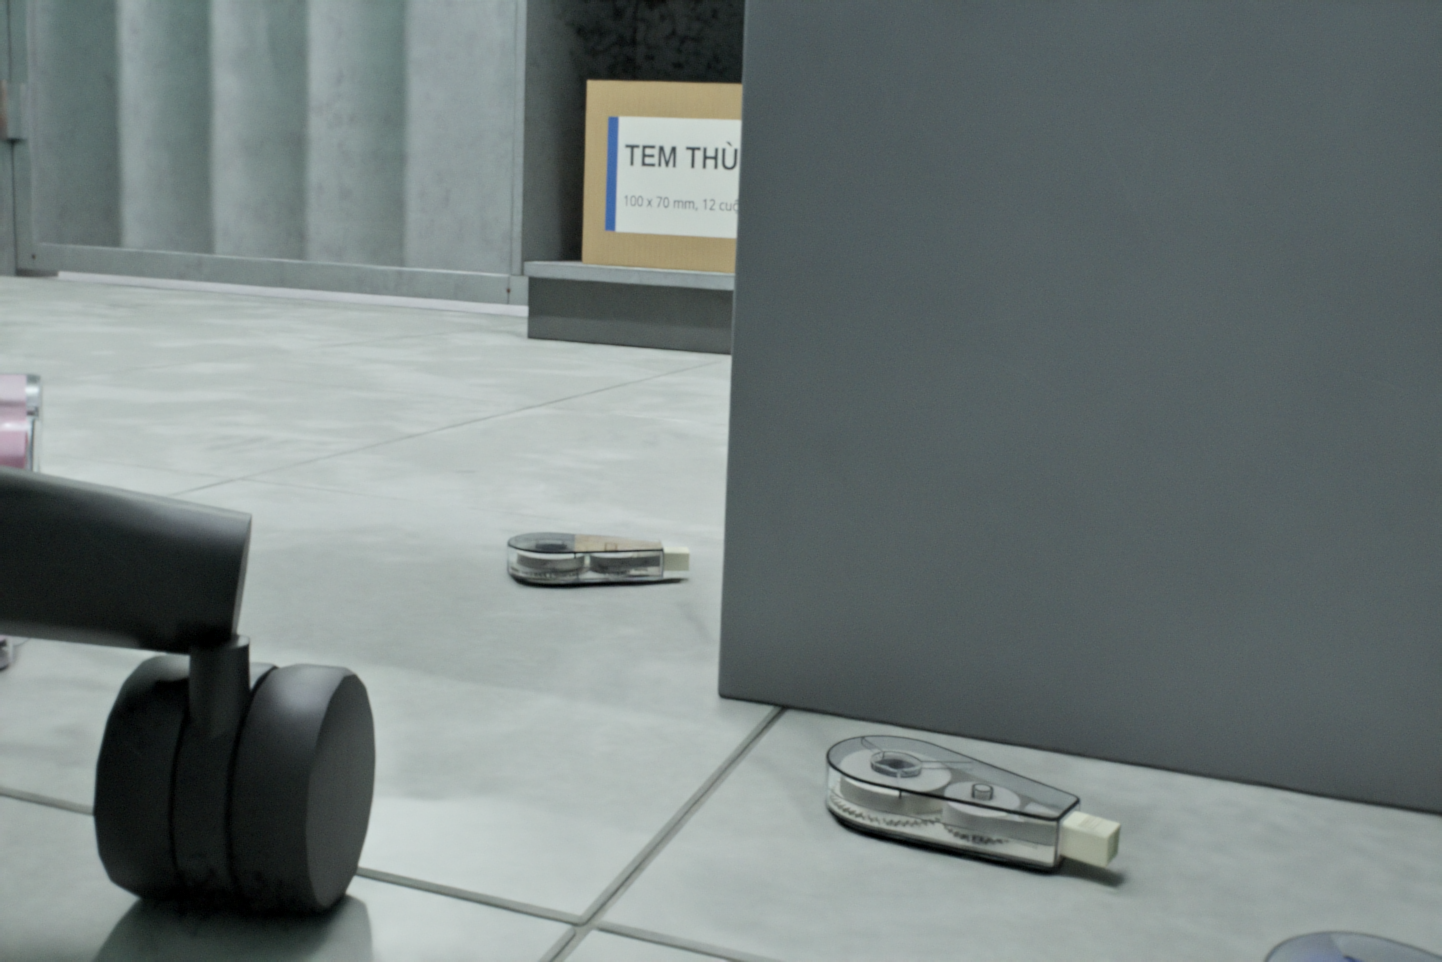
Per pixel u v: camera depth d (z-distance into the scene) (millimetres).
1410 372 413
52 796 390
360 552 677
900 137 453
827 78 459
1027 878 371
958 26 443
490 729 456
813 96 461
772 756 446
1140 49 427
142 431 983
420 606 591
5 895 334
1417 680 423
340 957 315
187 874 318
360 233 2289
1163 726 449
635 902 347
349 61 2258
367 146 2266
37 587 305
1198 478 436
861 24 453
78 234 2473
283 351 1533
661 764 435
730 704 492
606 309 1792
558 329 1817
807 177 465
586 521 770
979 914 350
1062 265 442
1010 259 447
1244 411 429
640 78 2073
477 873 358
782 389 476
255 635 541
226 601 315
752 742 463
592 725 465
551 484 868
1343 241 415
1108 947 337
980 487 458
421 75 2218
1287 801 432
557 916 340
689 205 1770
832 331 468
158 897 329
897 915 347
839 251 464
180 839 314
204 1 2328
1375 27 406
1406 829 415
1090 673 454
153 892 324
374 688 489
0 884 340
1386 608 423
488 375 1410
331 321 1937
